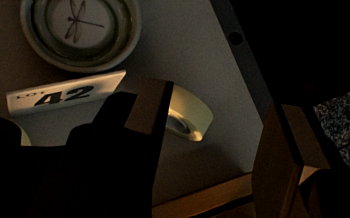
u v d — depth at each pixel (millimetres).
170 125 424
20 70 416
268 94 471
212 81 459
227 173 444
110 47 429
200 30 466
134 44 422
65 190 55
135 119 94
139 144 82
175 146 437
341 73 716
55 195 54
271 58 480
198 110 392
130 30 430
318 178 82
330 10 931
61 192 55
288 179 91
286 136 100
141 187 59
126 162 75
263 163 117
